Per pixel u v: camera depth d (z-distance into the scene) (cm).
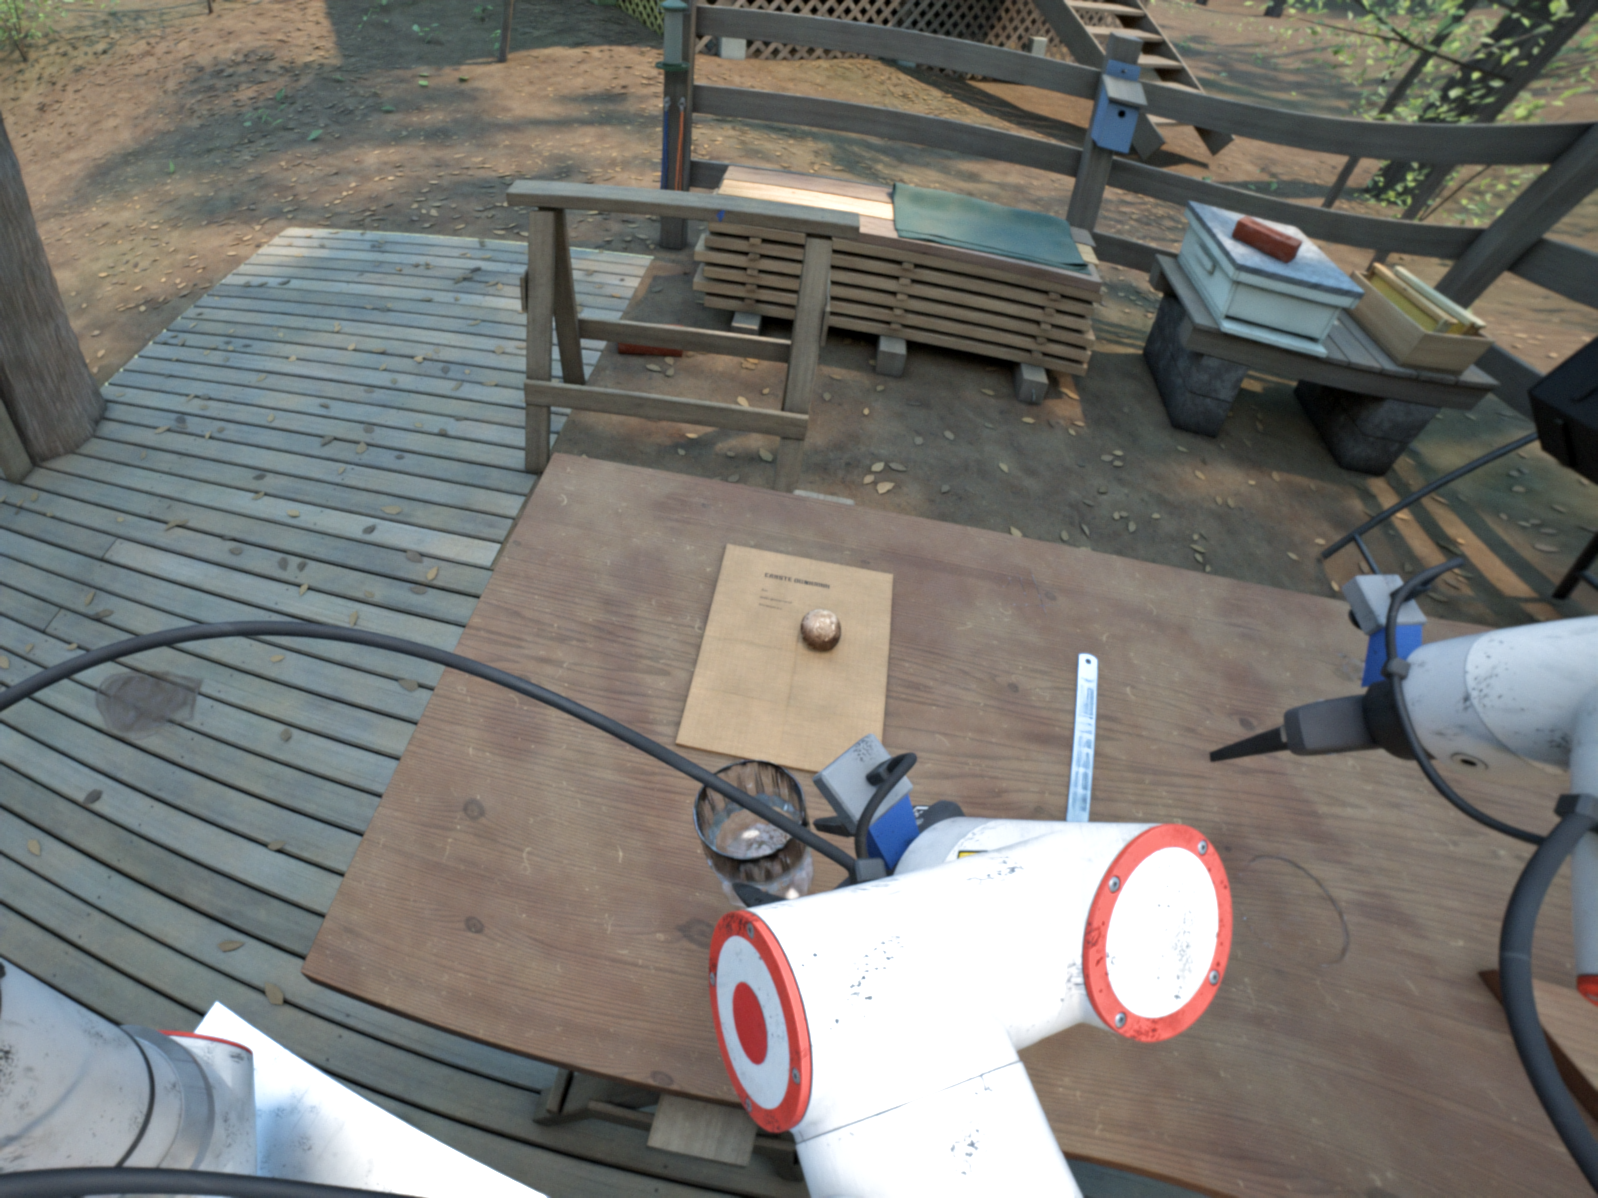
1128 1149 52.5
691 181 329.2
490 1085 121.8
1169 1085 55.6
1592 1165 18.1
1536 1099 55.1
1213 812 74.4
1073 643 92.9
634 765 83.2
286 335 295.6
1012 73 261.2
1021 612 96.8
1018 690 88.4
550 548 105.6
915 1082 19.9
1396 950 62.3
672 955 68.6
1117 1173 104.8
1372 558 189.4
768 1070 22.8
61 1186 14.0
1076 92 257.3
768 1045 22.9
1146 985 23.0
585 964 68.1
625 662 92.7
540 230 203.8
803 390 209.0
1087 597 98.2
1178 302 261.3
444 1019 63.9
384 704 180.3
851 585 100.1
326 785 165.1
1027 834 30.2
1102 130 245.4
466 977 66.9
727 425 216.7
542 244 205.4
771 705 87.8
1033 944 23.3
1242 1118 53.5
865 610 97.2
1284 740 42.5
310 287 323.1
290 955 137.8
